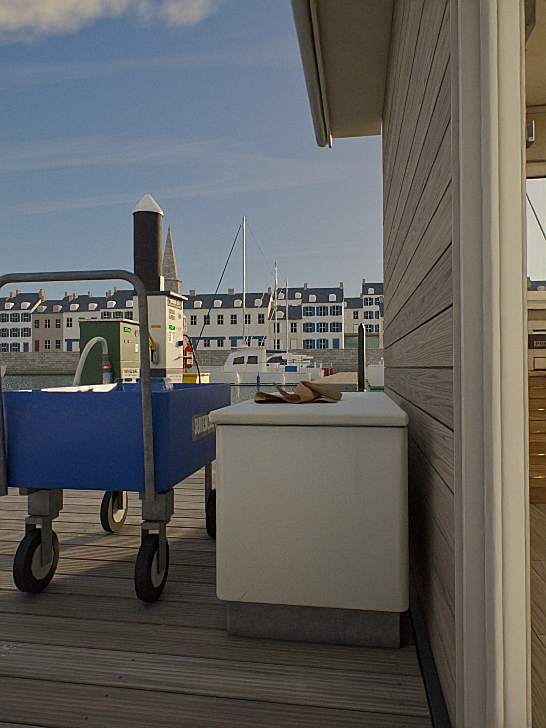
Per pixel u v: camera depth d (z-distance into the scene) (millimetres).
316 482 1326
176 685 1199
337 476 1318
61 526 2410
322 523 1323
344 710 1109
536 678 1219
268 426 1349
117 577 1823
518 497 966
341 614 1372
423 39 1444
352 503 1311
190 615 1538
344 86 3276
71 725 1066
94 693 1171
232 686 1194
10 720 1084
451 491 1066
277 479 1342
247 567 1352
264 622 1404
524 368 972
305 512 1330
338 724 1066
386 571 1297
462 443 1002
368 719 1080
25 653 1337
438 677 1229
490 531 962
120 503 2320
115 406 1568
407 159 1899
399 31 2202
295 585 1332
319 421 1319
